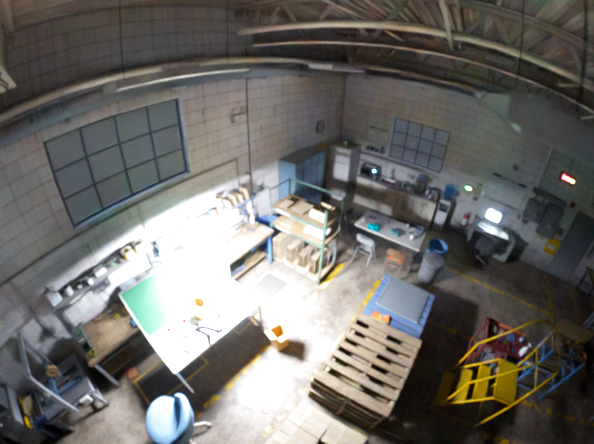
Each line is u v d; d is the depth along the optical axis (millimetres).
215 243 3507
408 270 5226
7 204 1654
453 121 5389
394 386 2548
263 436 2686
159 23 2377
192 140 3666
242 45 3506
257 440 2631
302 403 2547
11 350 1801
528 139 4273
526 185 4739
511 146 4656
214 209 4374
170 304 3181
